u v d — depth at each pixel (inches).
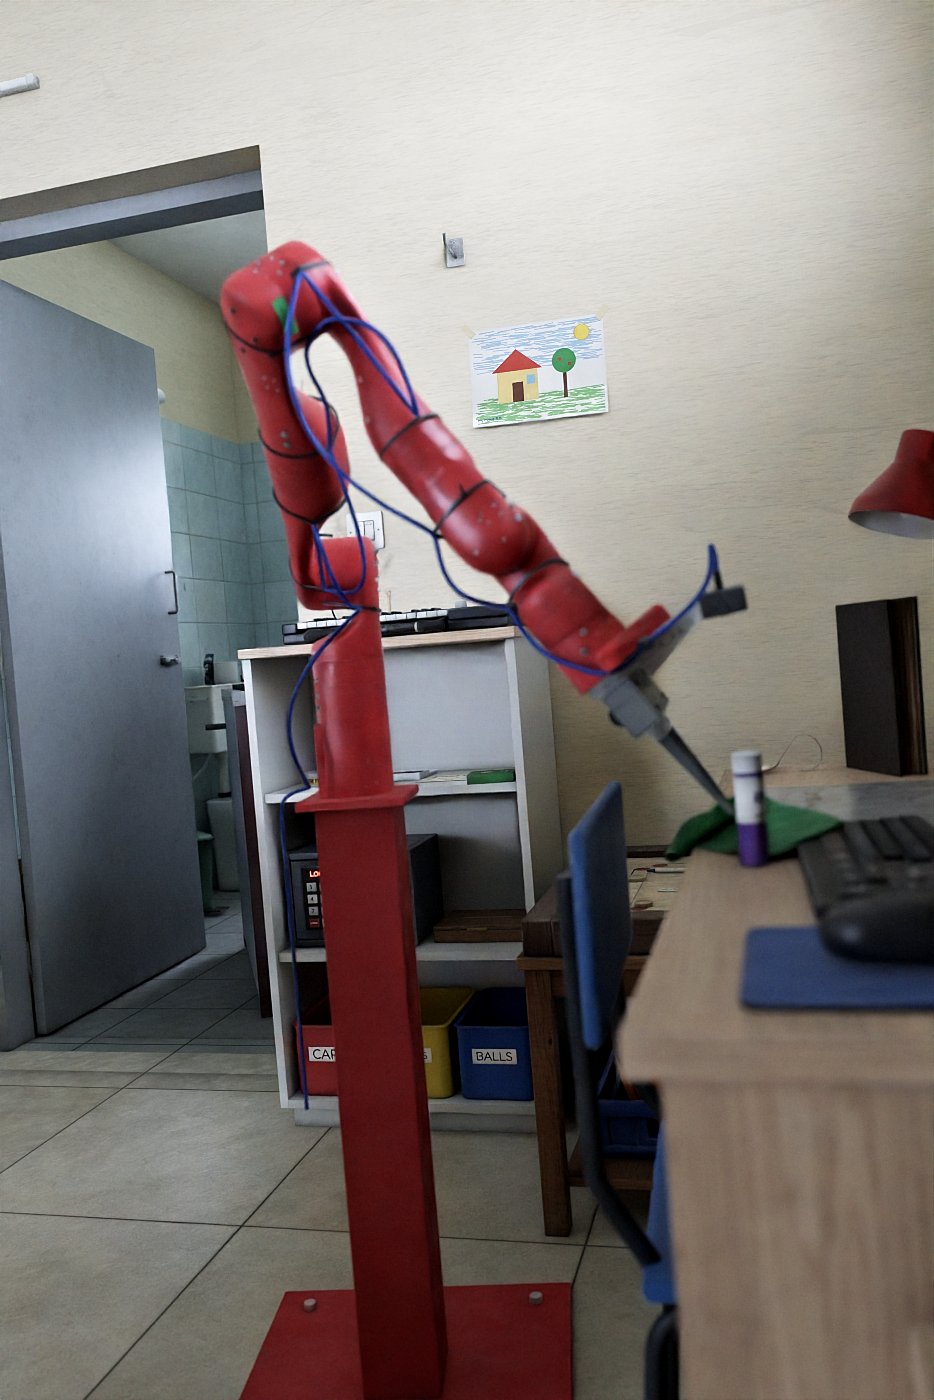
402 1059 57.81
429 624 89.78
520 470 100.03
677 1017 24.23
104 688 141.29
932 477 58.13
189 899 157.53
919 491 57.44
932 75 90.02
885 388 92.07
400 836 59.27
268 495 228.65
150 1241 78.24
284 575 228.64
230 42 104.90
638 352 96.92
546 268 98.55
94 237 118.16
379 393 44.01
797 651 94.85
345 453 51.45
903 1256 22.46
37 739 127.98
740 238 94.34
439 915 99.39
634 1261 70.80
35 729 127.76
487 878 101.78
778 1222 23.05
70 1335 67.64
